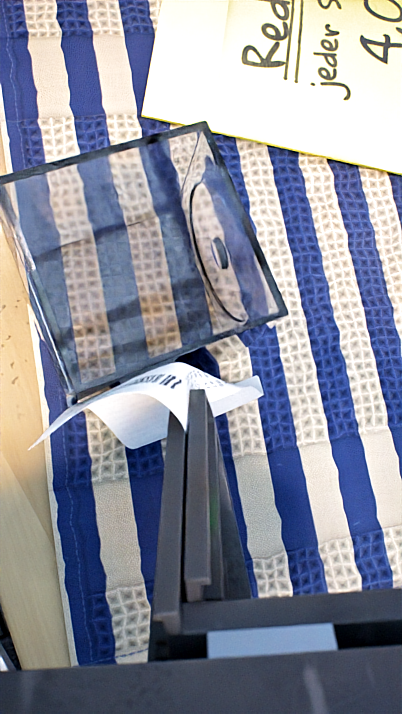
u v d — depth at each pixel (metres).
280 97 0.310
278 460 0.278
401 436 0.291
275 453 0.278
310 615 0.112
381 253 0.309
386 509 0.283
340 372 0.292
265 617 0.112
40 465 0.260
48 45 0.296
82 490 0.259
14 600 0.248
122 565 0.256
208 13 0.313
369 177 0.316
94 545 0.256
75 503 0.258
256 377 0.275
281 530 0.272
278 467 0.277
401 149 0.316
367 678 0.096
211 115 0.300
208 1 0.315
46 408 0.263
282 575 0.268
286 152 0.309
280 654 0.101
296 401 0.285
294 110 0.310
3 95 0.287
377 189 0.315
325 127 0.311
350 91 0.319
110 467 0.263
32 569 0.252
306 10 0.325
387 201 0.315
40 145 0.285
